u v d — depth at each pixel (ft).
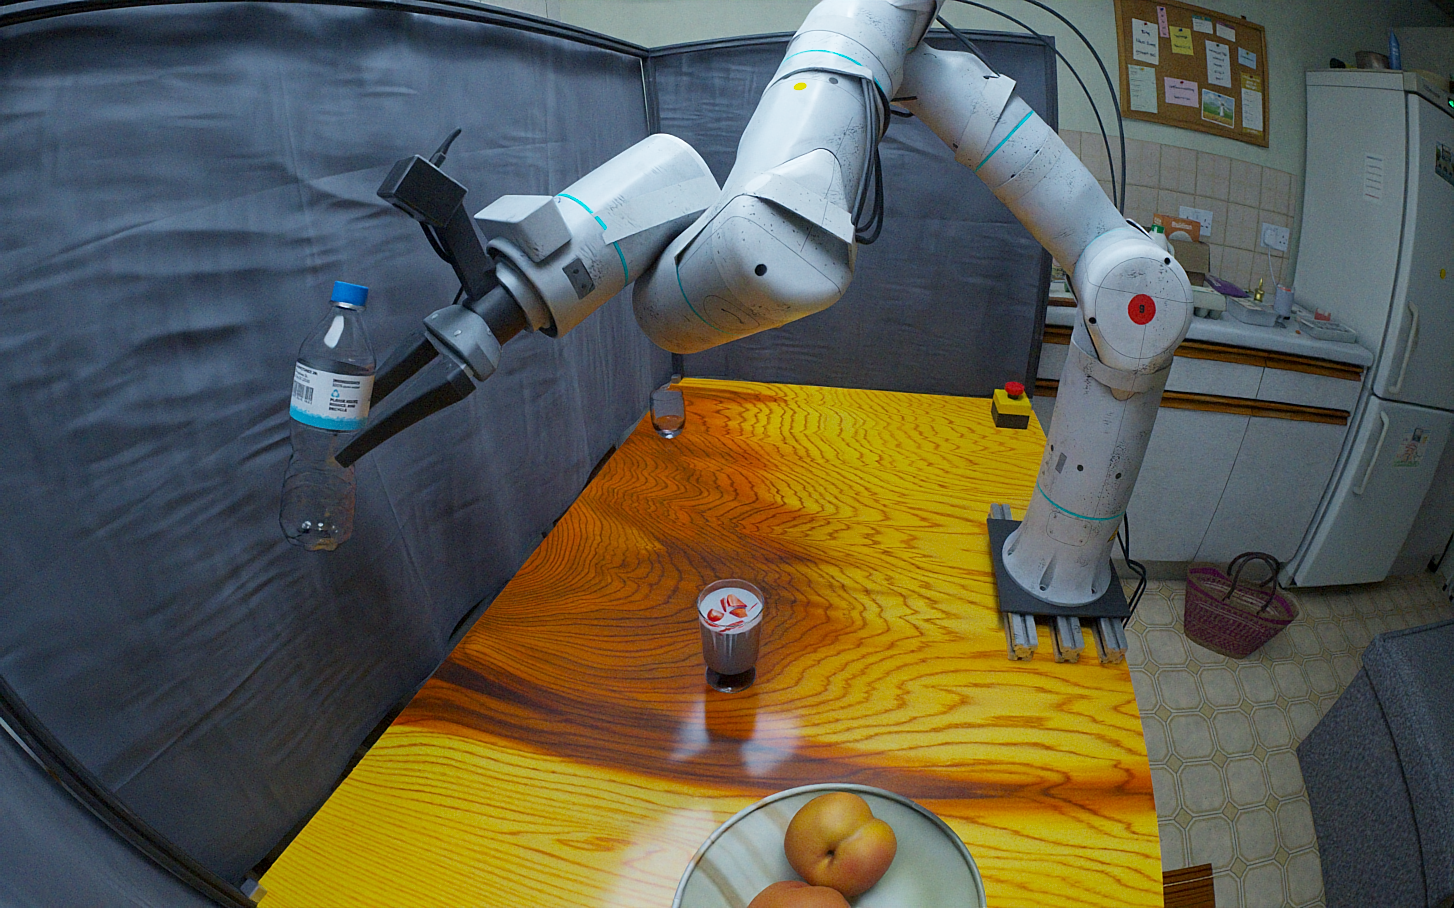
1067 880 0.902
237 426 1.309
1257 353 2.909
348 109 1.532
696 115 3.577
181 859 0.865
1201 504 3.637
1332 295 2.746
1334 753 1.364
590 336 3.224
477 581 2.381
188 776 1.047
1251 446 3.196
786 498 2.871
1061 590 1.731
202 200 1.133
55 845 0.415
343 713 1.641
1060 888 0.890
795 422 3.595
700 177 1.482
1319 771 1.450
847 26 1.288
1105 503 1.560
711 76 3.394
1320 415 2.687
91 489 0.898
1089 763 1.214
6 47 0.516
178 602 1.100
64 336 0.820
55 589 0.795
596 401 3.357
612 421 3.590
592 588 2.433
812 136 1.196
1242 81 3.009
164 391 1.090
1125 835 0.935
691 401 4.051
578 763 1.637
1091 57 3.888
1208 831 1.872
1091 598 1.685
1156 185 4.094
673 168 1.450
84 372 0.875
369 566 1.758
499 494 2.461
